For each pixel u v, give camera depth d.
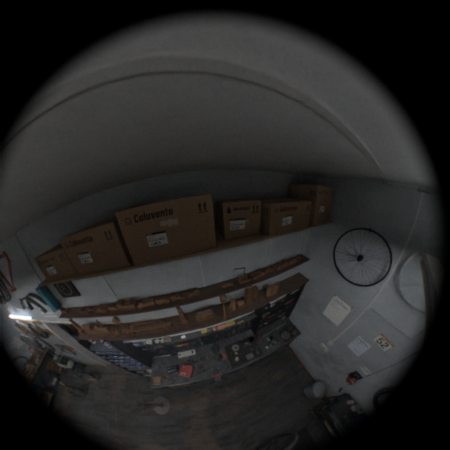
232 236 0.751
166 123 0.176
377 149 0.132
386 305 0.447
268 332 1.849
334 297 1.083
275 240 1.249
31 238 0.462
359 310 0.730
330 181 0.935
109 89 0.055
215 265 1.146
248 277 1.229
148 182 0.718
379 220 0.533
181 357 1.579
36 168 0.091
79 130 0.092
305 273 1.580
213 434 0.662
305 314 1.591
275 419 0.748
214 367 1.409
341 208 0.900
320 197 0.775
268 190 0.991
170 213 0.535
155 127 0.180
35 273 0.542
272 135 0.257
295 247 1.416
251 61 0.051
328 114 0.100
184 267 1.061
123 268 0.557
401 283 0.340
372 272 0.632
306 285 1.573
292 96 0.089
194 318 1.241
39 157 0.076
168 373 1.249
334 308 1.068
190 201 0.546
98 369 1.432
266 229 0.755
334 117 0.101
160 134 0.215
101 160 0.235
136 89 0.073
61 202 0.421
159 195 0.776
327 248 1.169
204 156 0.461
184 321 1.172
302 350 1.578
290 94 0.086
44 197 0.232
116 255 0.529
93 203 0.635
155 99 0.103
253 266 1.302
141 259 0.562
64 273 0.461
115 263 0.543
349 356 0.694
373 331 0.512
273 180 0.964
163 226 0.545
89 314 0.813
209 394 1.360
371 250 0.641
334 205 0.974
